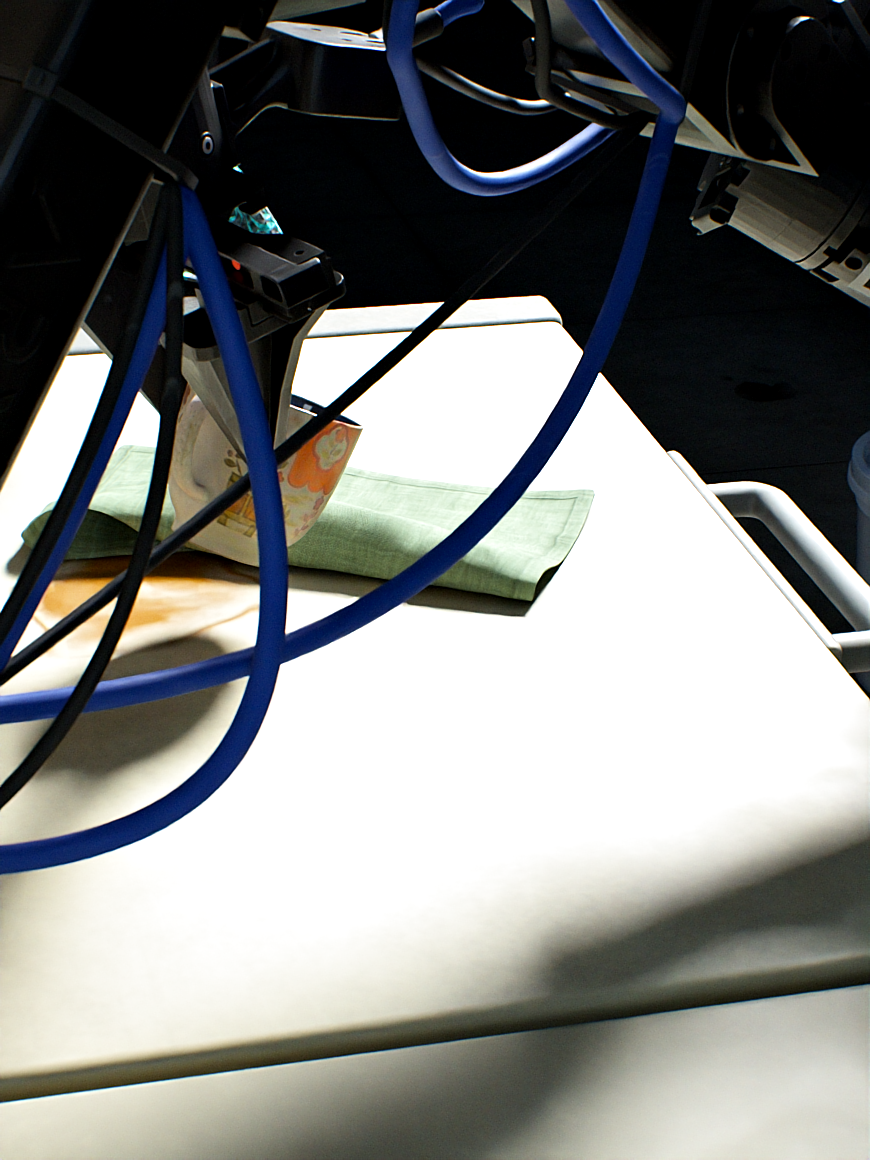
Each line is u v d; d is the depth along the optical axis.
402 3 0.652
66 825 0.789
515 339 1.206
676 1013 0.702
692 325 3.760
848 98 0.799
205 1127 0.652
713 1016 0.700
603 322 0.708
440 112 4.875
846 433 3.371
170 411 0.574
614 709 0.865
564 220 4.238
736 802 0.808
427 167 4.522
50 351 0.577
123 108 0.572
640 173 4.504
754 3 0.754
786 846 0.784
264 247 0.817
